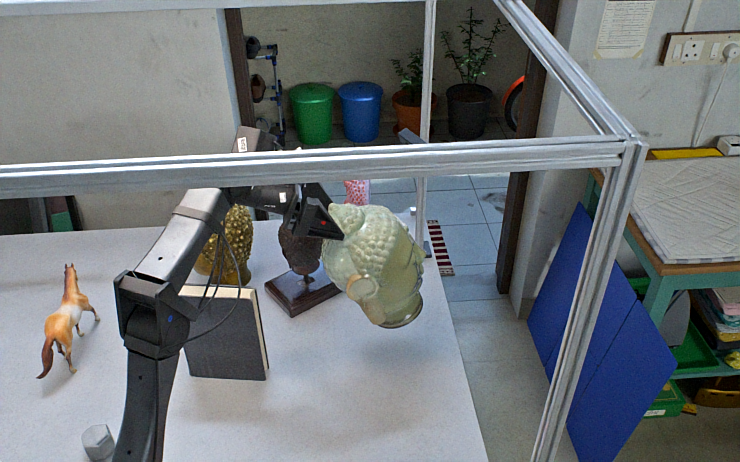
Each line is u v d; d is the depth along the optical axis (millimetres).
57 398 1248
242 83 1955
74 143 1886
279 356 1329
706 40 1792
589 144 496
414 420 1197
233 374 1270
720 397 2111
